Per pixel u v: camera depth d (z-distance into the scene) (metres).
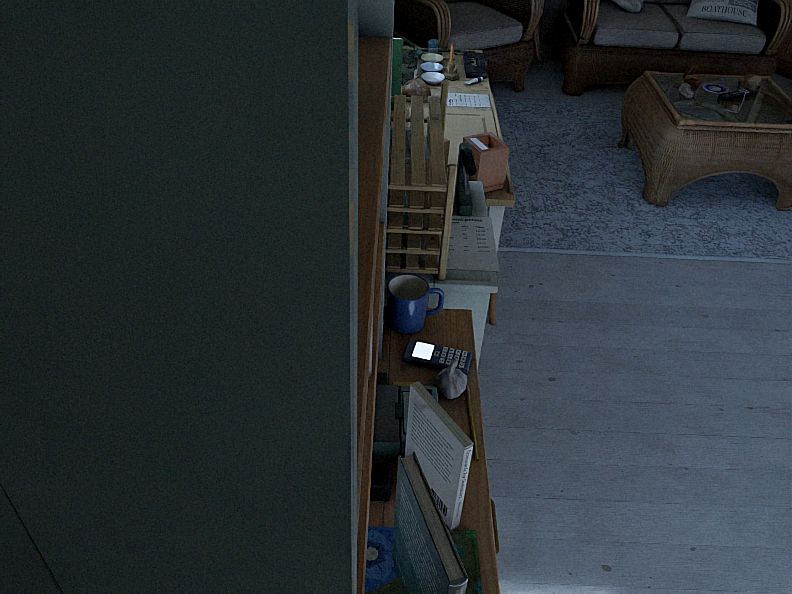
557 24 4.468
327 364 0.195
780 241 3.043
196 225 0.165
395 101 1.566
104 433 0.218
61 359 0.197
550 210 3.176
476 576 0.947
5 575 0.280
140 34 0.136
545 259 2.886
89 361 0.197
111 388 0.204
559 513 1.944
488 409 2.234
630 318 2.611
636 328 2.567
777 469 2.089
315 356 0.193
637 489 2.015
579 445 2.133
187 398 0.206
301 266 0.173
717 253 2.955
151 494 0.239
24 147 0.153
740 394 2.325
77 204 0.162
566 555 1.845
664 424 2.211
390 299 1.287
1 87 0.144
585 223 3.101
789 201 3.218
